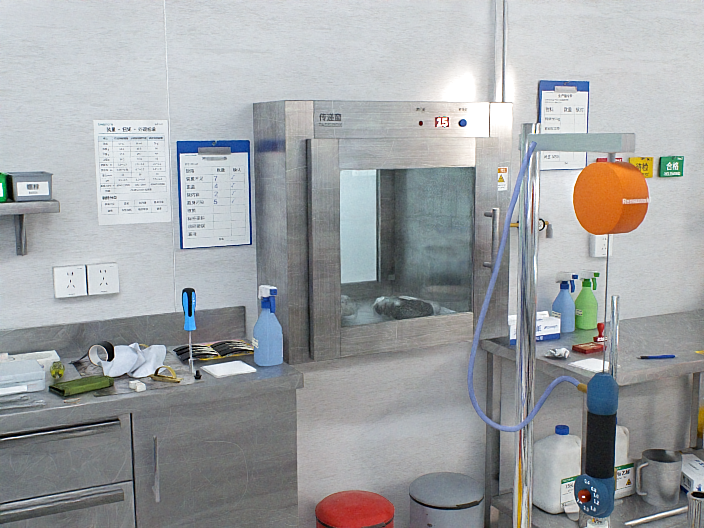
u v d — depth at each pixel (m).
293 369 2.322
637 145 3.327
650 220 3.407
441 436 3.097
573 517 2.953
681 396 3.615
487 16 2.954
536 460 3.019
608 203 1.115
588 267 3.298
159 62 2.488
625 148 1.105
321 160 2.436
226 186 2.609
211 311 2.628
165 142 2.522
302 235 2.477
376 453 2.986
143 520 2.162
